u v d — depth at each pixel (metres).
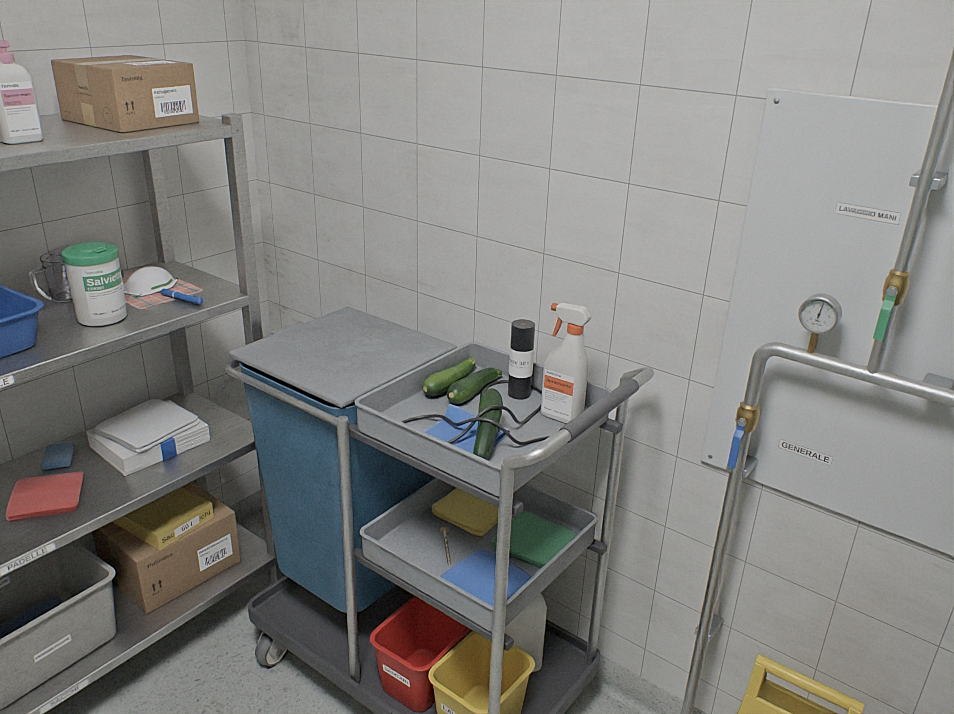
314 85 2.171
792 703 1.608
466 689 1.997
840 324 1.502
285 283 2.543
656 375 1.803
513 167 1.857
